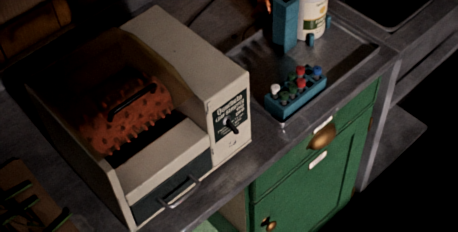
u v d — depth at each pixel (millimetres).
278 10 1287
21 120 1289
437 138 2253
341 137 1497
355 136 1575
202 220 1124
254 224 1425
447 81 2442
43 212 1129
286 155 1301
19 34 1317
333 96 1287
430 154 2206
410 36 1398
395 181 2137
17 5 1266
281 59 1363
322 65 1344
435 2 1475
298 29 1371
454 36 1761
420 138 2257
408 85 1641
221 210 1530
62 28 1394
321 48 1380
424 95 2398
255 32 1434
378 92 1552
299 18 1342
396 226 2018
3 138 1258
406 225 2018
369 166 1833
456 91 2235
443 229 1999
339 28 1422
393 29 1418
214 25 1458
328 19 1399
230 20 1467
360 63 1321
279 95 1197
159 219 1110
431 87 2424
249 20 1464
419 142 2245
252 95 1296
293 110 1234
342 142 1527
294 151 1321
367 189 2122
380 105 1579
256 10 1448
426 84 2437
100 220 1115
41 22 1342
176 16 1488
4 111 1309
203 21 1470
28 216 1124
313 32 1371
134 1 1488
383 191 2113
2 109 1313
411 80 1653
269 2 1439
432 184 2120
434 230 1999
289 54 1372
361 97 1425
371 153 1759
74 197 1151
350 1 1636
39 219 1119
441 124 2296
